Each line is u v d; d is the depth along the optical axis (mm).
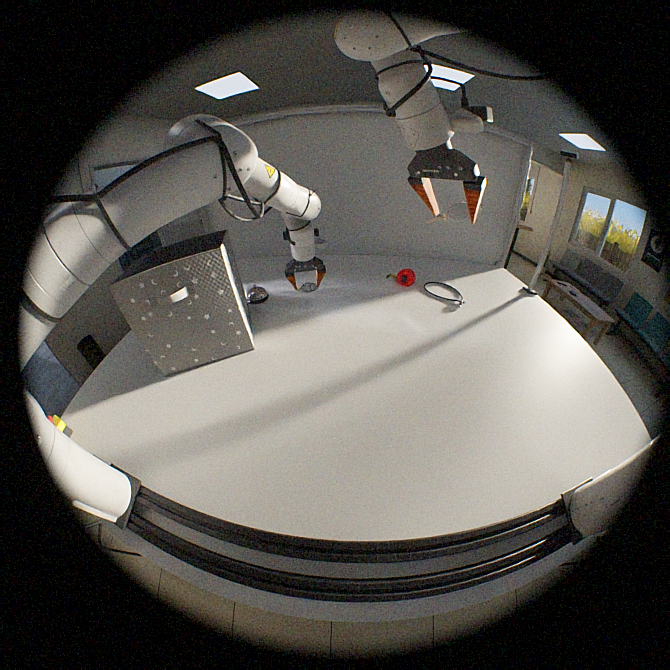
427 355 517
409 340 564
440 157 233
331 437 355
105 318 1440
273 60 962
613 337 1840
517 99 1111
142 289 317
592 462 233
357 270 956
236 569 156
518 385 426
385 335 581
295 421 379
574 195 2374
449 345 546
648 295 1238
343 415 391
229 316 450
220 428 355
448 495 264
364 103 2201
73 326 1037
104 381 406
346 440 350
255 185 289
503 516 218
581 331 1732
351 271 946
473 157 757
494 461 297
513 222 914
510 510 223
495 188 838
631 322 1423
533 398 391
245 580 146
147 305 339
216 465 297
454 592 141
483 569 146
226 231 511
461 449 324
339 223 1041
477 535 188
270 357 513
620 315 1704
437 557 191
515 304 739
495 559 156
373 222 1030
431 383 447
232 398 413
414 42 85
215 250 357
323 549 196
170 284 345
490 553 177
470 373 465
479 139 690
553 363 473
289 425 371
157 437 317
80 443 243
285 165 847
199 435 338
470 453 316
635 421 253
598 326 2060
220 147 143
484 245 1053
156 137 1463
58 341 861
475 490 263
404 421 378
